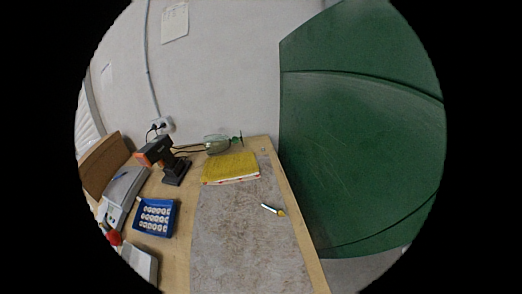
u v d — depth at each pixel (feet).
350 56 0.334
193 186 0.976
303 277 0.268
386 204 0.206
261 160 1.323
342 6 0.196
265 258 0.433
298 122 1.092
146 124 1.389
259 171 1.166
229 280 0.269
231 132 1.823
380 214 0.219
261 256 0.447
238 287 0.227
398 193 0.164
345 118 0.484
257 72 1.396
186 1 0.542
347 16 0.216
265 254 0.460
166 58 0.981
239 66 1.311
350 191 0.449
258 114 1.738
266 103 1.664
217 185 1.008
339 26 0.297
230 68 1.304
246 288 0.225
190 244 0.461
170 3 0.458
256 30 1.062
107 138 0.724
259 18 0.959
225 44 1.109
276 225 0.656
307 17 0.967
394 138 0.215
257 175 1.095
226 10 0.815
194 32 0.904
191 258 0.359
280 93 1.502
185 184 0.987
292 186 1.459
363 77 0.310
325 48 0.474
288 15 0.953
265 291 0.205
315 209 0.826
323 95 0.636
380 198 0.247
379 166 0.284
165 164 0.939
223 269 0.340
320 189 0.768
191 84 1.298
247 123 1.788
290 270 0.334
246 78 1.418
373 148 0.321
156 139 0.821
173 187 0.926
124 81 0.838
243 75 1.388
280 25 1.046
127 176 0.724
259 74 1.416
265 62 1.334
